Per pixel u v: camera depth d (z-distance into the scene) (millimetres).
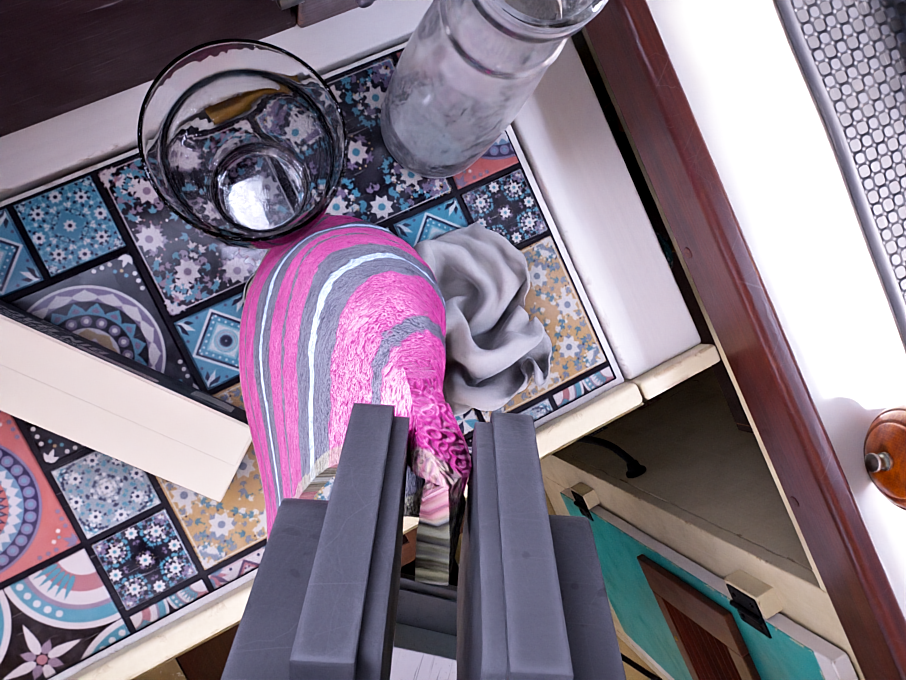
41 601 432
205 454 404
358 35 470
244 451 408
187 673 1251
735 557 708
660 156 468
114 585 441
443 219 483
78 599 436
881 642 489
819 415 469
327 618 60
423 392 101
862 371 513
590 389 506
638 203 513
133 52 388
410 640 1119
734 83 490
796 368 463
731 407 783
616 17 444
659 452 1010
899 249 515
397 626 1160
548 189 499
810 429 465
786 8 494
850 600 501
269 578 74
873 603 479
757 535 700
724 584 746
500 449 84
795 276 501
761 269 495
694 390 1200
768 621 663
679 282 764
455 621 1199
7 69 348
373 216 473
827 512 477
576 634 71
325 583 64
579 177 503
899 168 515
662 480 917
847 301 510
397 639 1107
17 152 427
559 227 506
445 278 479
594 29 472
